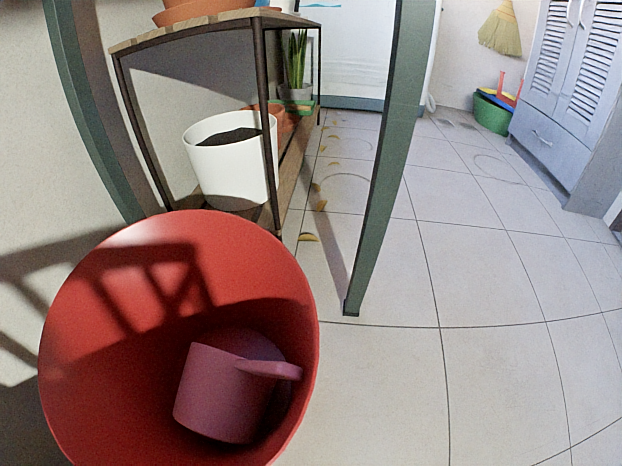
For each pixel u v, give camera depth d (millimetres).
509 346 356
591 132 461
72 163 226
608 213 601
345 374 353
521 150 955
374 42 924
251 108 636
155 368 296
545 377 292
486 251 532
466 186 735
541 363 315
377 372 353
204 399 221
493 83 1259
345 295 460
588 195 587
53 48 124
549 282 449
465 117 1324
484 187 738
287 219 612
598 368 256
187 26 207
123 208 298
